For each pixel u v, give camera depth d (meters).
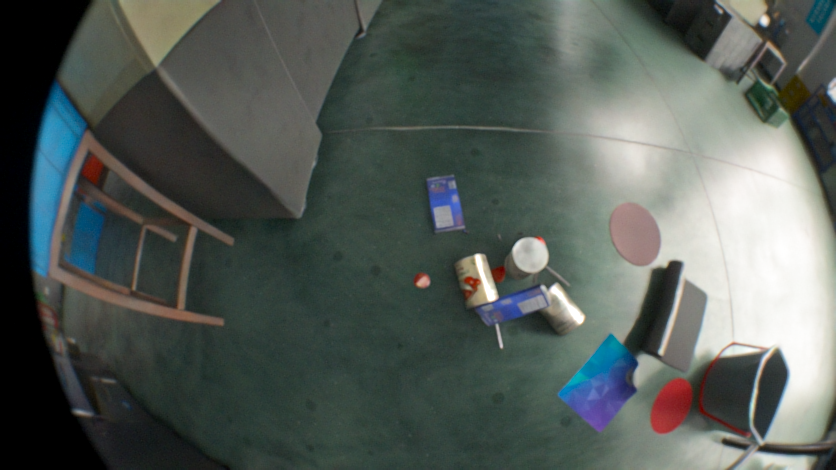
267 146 0.493
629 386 0.589
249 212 0.618
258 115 0.441
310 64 0.652
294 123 0.599
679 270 0.651
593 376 0.605
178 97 0.215
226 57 0.296
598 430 0.543
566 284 0.695
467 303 0.618
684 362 0.604
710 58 1.310
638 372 0.580
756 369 0.367
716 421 0.419
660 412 0.549
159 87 0.177
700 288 0.697
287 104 0.550
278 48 0.473
